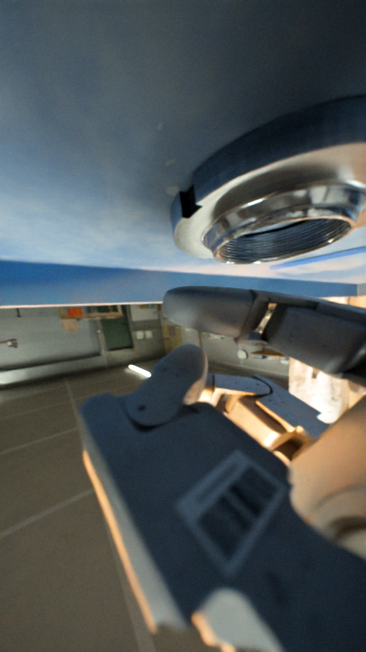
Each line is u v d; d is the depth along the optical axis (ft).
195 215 0.244
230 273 0.761
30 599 3.233
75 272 0.487
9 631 2.905
